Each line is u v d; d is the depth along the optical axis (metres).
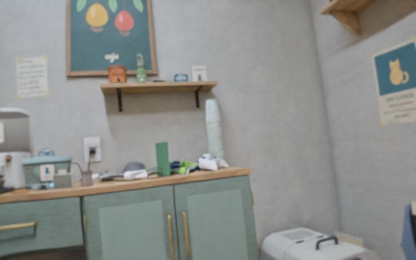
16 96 1.301
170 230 0.952
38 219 0.882
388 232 1.333
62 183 0.960
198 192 1.032
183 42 1.560
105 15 1.451
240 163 1.562
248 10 1.694
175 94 1.512
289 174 1.633
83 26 1.415
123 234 0.947
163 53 1.522
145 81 1.391
